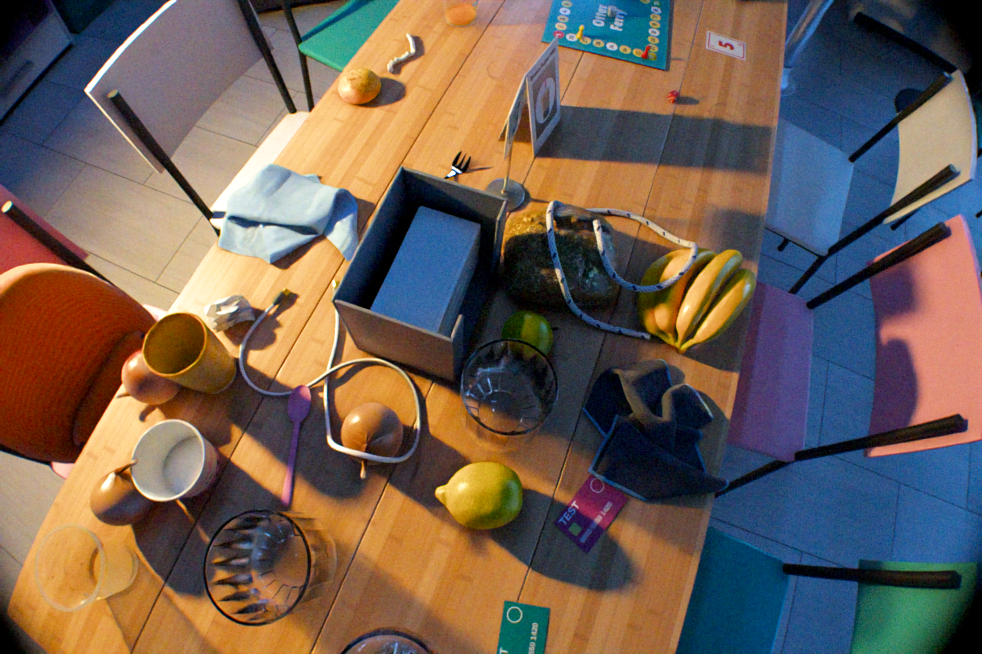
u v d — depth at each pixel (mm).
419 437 626
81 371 705
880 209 1765
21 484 1237
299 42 1302
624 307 711
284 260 716
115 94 761
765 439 933
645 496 603
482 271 718
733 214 787
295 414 625
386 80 868
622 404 650
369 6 1380
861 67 2114
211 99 985
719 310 623
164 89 880
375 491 598
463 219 634
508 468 568
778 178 1194
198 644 519
